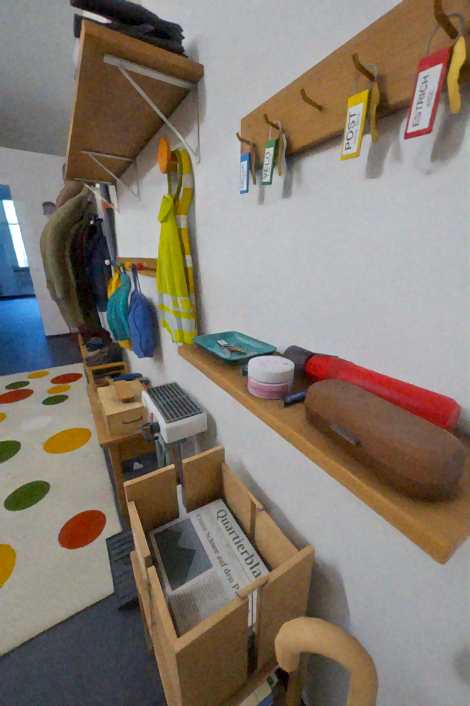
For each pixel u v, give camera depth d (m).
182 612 0.554
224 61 0.572
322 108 0.379
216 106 0.624
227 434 0.894
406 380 0.370
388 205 0.349
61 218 1.808
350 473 0.259
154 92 0.707
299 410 0.364
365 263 0.389
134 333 1.349
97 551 1.203
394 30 0.292
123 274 1.699
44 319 4.161
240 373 0.469
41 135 3.065
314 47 0.396
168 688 0.518
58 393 2.575
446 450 0.219
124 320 1.646
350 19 0.348
